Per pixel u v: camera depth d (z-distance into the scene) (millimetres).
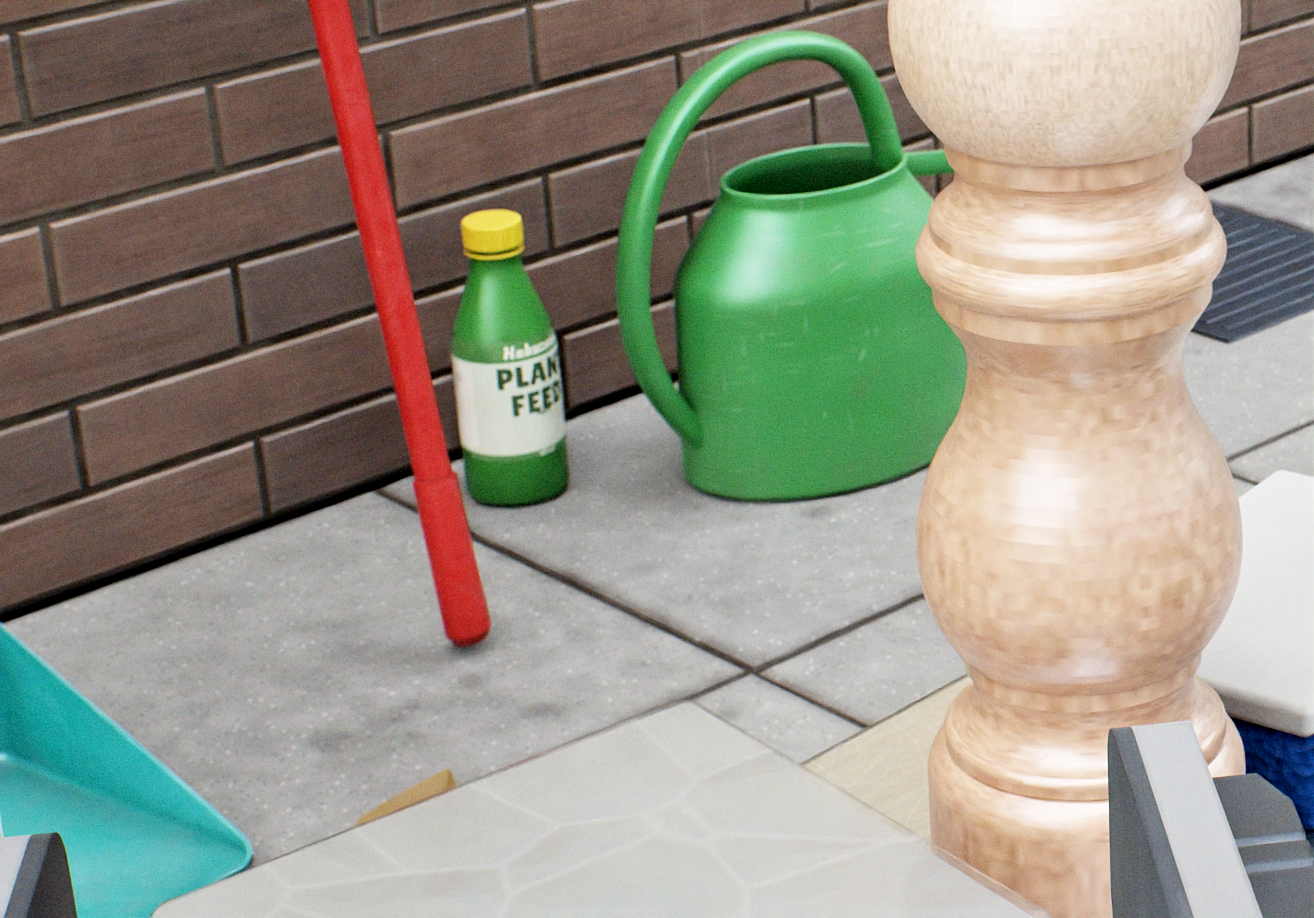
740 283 2061
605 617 1957
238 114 1996
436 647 1921
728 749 575
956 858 590
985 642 567
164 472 2022
